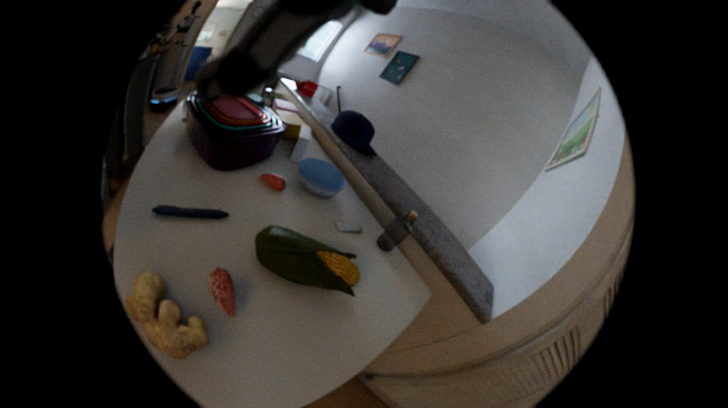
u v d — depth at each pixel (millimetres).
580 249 113
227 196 210
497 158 1031
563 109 523
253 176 276
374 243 336
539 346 108
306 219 283
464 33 963
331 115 733
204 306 90
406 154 1568
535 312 164
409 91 1492
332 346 145
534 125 773
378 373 444
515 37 598
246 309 124
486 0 413
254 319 121
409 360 359
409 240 378
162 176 126
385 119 1705
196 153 209
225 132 192
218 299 99
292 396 68
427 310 341
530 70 648
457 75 1146
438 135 1348
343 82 2146
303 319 156
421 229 360
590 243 93
